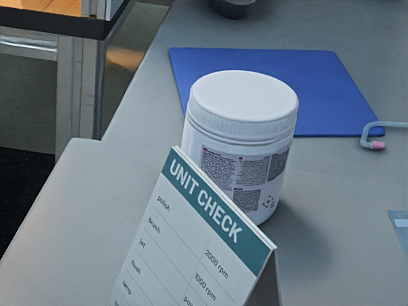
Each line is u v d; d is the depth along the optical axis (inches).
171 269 18.62
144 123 30.74
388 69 37.50
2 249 68.45
